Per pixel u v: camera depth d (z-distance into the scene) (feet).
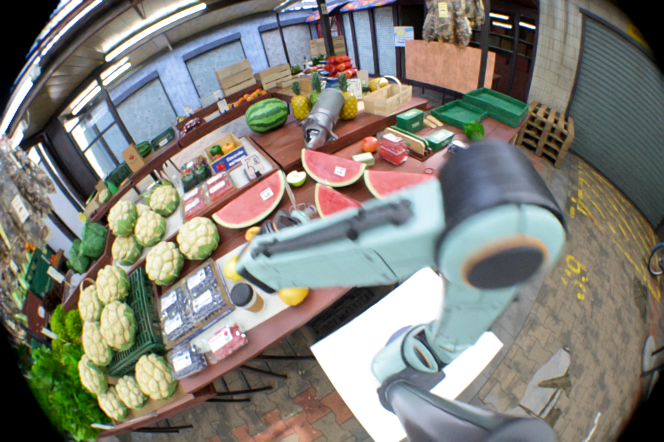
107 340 0.993
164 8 2.424
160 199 2.429
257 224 2.455
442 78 9.011
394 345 1.247
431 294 1.999
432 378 1.029
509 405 2.164
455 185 0.273
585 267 3.337
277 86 6.871
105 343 1.051
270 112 3.391
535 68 6.044
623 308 1.858
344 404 2.983
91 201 4.367
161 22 3.010
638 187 2.947
